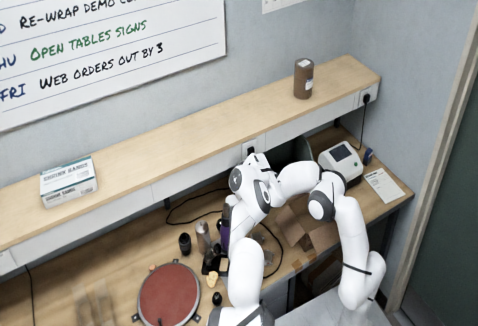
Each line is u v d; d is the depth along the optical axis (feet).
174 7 5.388
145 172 5.376
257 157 4.990
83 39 4.948
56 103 5.135
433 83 6.074
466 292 6.894
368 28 7.060
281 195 4.898
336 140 8.082
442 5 5.599
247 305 3.471
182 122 6.174
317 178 4.963
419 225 7.309
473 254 6.554
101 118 5.607
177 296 5.564
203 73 6.170
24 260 4.842
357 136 8.128
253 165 4.707
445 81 5.868
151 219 6.718
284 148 7.407
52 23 4.680
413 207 7.149
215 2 5.680
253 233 6.309
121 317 5.466
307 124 6.513
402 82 6.645
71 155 5.622
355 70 7.159
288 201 6.917
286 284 6.278
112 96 5.543
